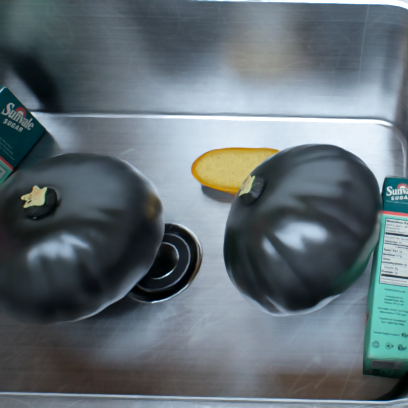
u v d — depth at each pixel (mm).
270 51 568
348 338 509
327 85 611
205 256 555
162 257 551
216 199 594
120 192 478
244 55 574
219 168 594
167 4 518
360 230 434
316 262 416
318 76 599
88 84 618
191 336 508
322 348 503
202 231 572
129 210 474
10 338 505
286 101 636
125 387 482
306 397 479
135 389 481
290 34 547
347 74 595
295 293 424
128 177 497
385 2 512
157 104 646
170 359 496
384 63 578
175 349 501
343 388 483
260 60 579
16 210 448
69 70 599
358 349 503
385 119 656
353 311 524
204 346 503
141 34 551
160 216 514
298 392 481
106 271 451
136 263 475
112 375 487
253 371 491
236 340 507
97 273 447
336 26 537
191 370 491
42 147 632
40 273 428
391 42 551
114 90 626
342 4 513
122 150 631
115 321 516
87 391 479
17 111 596
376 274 454
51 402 305
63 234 435
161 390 481
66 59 584
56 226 437
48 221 439
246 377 488
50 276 430
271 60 579
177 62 585
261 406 305
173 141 640
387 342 420
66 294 438
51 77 609
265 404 306
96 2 518
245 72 596
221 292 533
